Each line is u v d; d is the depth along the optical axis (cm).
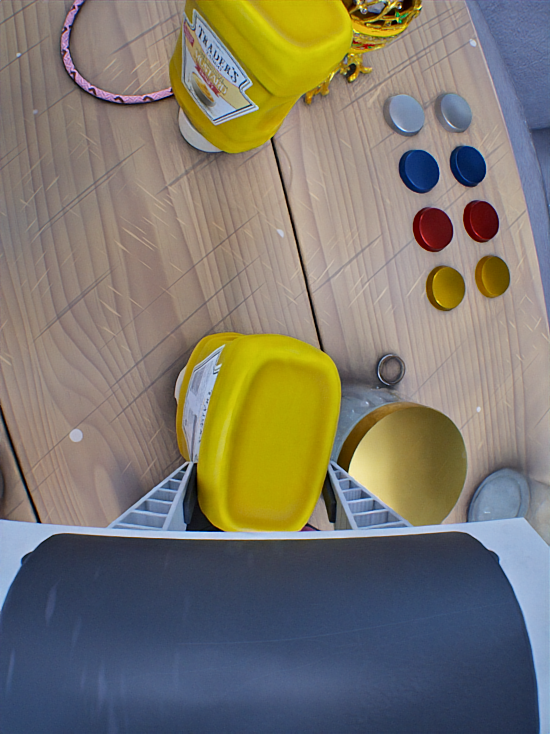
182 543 6.4
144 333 29.1
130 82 27.4
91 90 26.4
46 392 27.7
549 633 6.6
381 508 15.0
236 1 14.9
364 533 10.0
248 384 16.0
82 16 26.0
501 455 37.2
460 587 5.3
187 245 29.3
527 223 36.3
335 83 31.0
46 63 25.7
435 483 25.2
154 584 5.4
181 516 15.8
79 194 27.3
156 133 28.2
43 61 25.7
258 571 5.6
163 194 28.6
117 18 26.6
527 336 37.0
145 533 9.9
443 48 33.1
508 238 35.8
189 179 29.0
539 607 7.3
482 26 43.3
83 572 5.5
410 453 24.6
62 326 27.7
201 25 17.8
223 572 5.6
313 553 6.1
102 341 28.4
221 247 29.9
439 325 34.6
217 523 16.5
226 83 19.9
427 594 5.2
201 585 5.4
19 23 24.9
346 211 31.9
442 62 33.2
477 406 36.1
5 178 25.9
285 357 16.3
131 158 27.9
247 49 16.3
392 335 33.6
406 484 24.7
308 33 15.7
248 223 30.2
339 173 31.6
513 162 35.6
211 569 5.7
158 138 28.2
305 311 31.7
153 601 5.1
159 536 9.8
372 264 32.7
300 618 5.0
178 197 28.9
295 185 30.8
